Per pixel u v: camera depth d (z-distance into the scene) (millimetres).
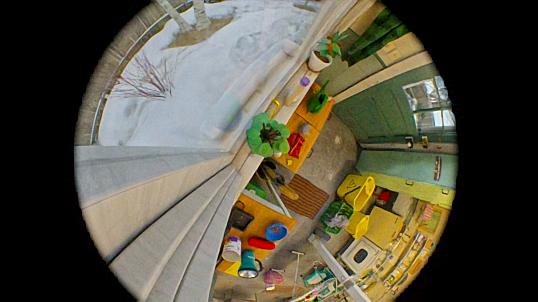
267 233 484
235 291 1455
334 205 1536
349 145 1511
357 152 1547
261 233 499
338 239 1647
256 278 1476
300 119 902
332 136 1455
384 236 976
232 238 459
